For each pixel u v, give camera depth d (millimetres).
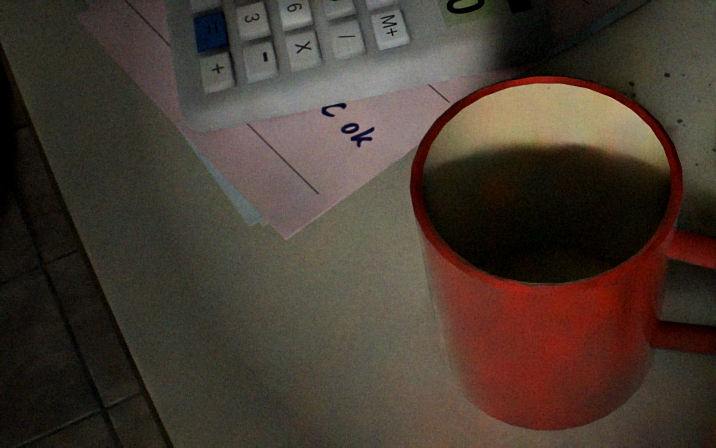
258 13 562
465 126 452
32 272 1536
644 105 566
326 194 527
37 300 1513
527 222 503
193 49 554
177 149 542
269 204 523
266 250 514
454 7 566
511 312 413
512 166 479
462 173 464
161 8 584
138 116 551
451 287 420
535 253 512
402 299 503
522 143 472
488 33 558
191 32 560
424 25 561
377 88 554
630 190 473
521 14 564
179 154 540
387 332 494
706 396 483
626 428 474
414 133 548
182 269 506
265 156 537
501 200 489
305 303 500
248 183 528
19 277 1531
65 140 542
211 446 461
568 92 456
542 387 446
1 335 1481
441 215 461
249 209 522
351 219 525
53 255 1553
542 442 469
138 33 575
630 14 598
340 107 554
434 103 558
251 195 525
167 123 550
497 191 484
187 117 536
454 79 566
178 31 560
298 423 469
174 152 541
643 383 486
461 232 482
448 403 477
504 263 508
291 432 467
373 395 478
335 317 497
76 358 1469
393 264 513
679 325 468
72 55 570
